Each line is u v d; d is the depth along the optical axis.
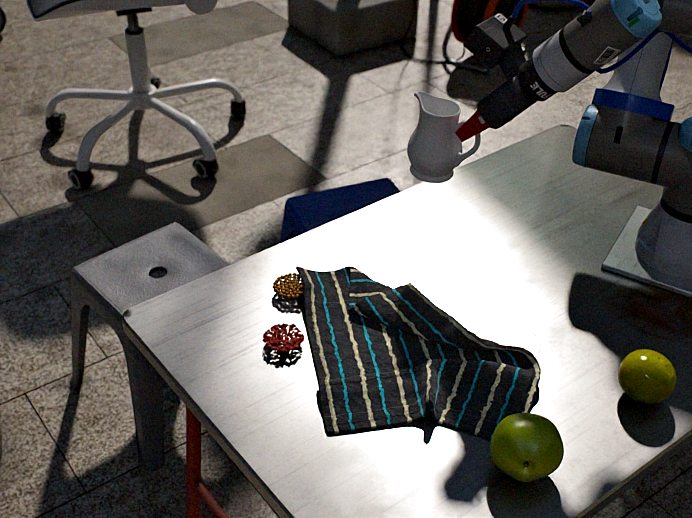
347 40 3.047
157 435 1.642
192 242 1.724
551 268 1.314
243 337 1.189
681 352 1.176
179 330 1.199
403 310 1.202
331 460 1.028
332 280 1.279
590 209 1.436
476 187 1.484
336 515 0.968
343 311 1.227
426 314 1.194
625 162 1.247
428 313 1.195
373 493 0.992
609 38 0.993
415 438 1.055
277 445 1.044
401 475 1.012
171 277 1.642
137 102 2.494
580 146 1.265
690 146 1.199
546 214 1.424
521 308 1.242
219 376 1.132
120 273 1.650
